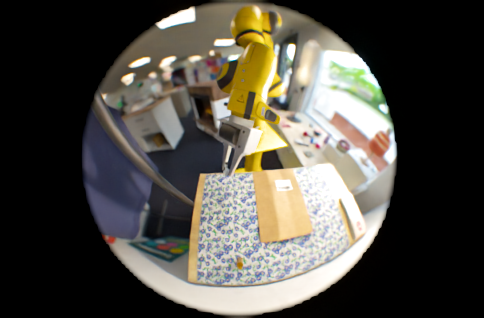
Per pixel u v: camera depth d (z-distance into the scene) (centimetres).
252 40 20.4
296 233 27.4
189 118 269.5
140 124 116.3
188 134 209.3
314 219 30.0
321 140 116.0
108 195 18.5
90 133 11.8
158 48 137.9
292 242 25.8
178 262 33.7
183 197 30.5
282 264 21.2
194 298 9.7
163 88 352.9
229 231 29.9
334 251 19.6
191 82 407.7
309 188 39.2
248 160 84.9
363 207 57.3
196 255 23.8
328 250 20.7
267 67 15.2
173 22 57.5
